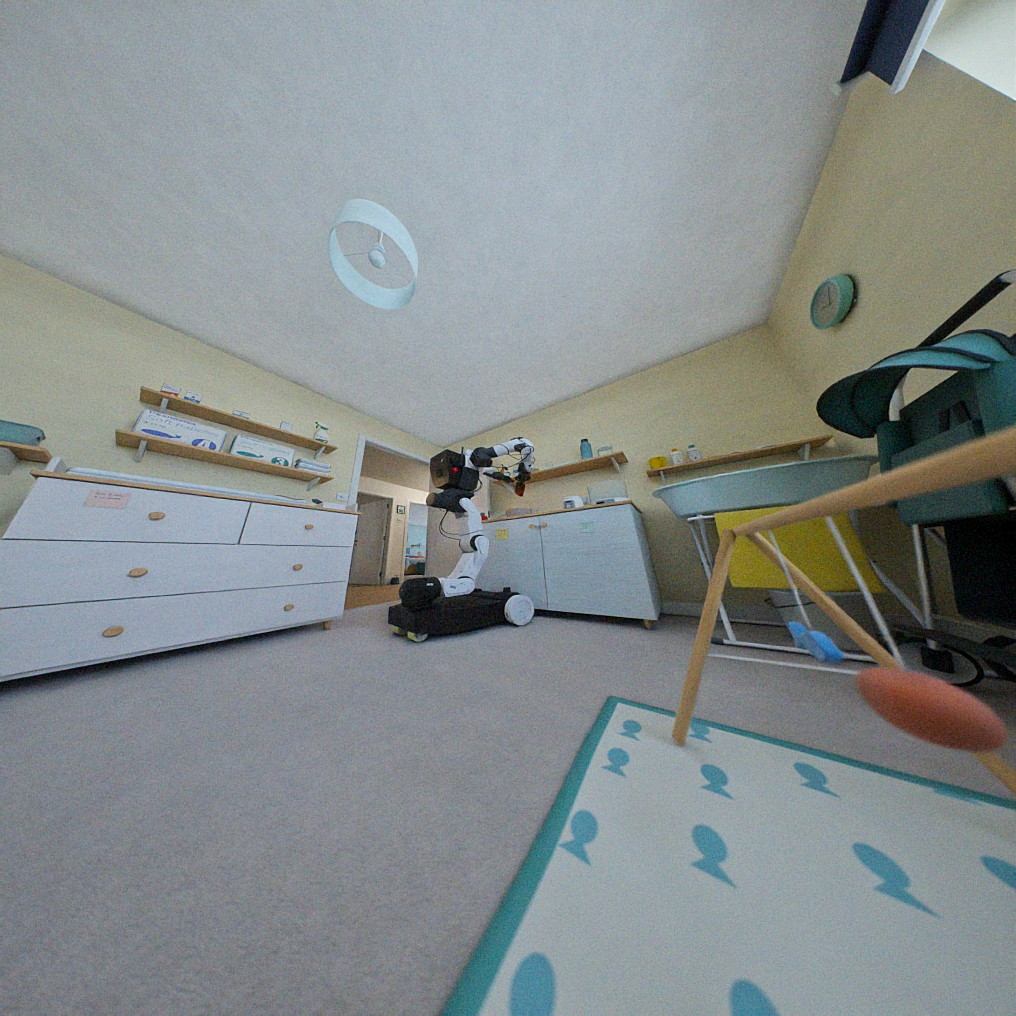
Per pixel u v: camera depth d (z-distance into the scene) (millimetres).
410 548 9326
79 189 949
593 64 737
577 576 1407
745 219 1089
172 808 373
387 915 253
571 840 311
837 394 749
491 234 1115
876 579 778
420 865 294
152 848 320
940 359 528
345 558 1482
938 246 694
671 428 1749
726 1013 191
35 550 775
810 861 283
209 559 1056
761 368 1544
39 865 305
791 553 889
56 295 1223
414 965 221
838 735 481
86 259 1162
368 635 1239
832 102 811
